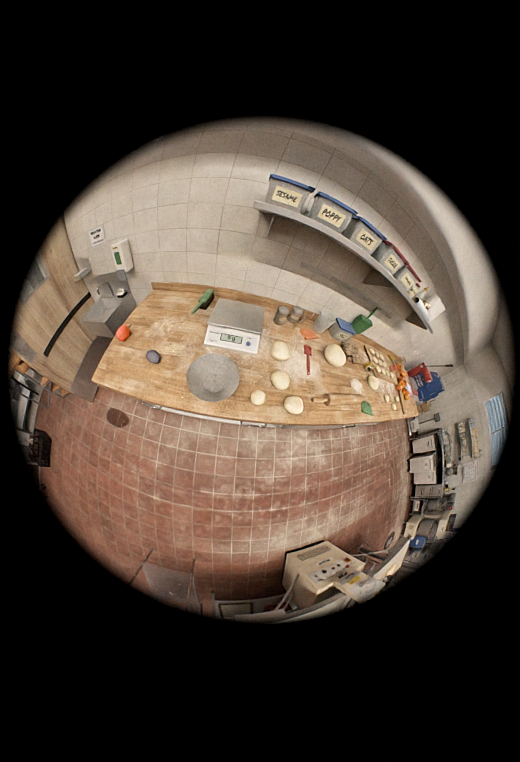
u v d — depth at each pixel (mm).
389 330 958
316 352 835
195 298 789
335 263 599
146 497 676
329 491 1159
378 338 1079
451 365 663
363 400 718
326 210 266
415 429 1858
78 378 629
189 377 485
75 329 515
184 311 712
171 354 569
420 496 889
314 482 1196
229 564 475
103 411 880
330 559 406
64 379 436
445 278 300
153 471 849
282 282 768
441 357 1068
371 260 358
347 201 263
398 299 667
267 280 763
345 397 648
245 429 1333
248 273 724
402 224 227
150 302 679
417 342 982
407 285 425
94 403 855
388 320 866
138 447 901
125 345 506
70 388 513
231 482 1034
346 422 650
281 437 1385
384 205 192
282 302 886
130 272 576
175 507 736
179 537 549
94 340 816
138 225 315
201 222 421
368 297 742
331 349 793
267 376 655
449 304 433
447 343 804
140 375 476
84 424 684
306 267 650
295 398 592
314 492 1132
